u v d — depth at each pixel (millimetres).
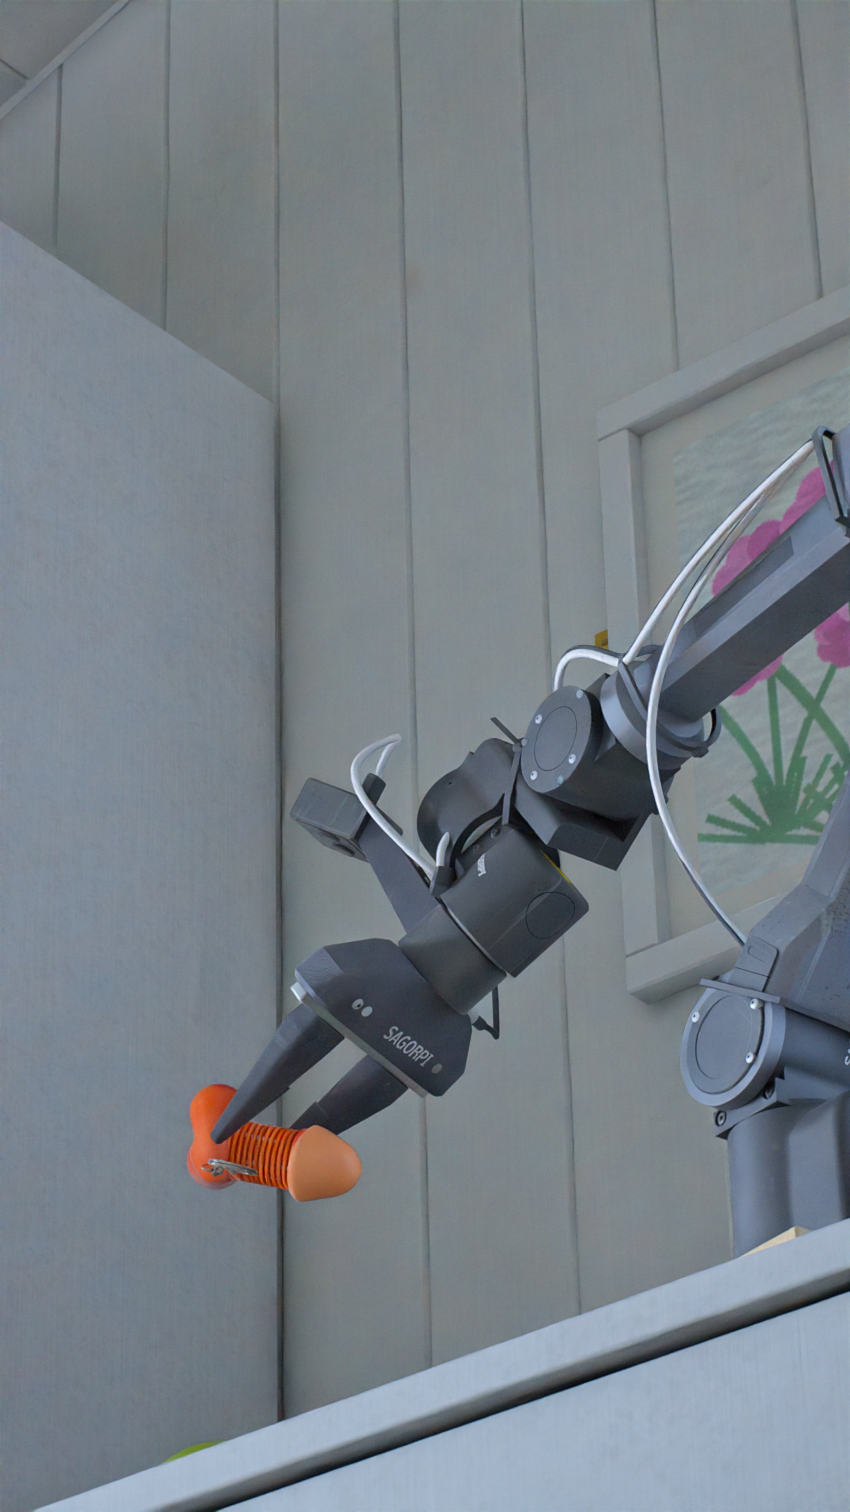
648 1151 2394
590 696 2047
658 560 2576
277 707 2772
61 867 2518
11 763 2517
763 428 2562
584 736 2034
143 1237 2452
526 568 2664
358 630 2747
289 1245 2555
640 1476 1722
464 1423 1807
